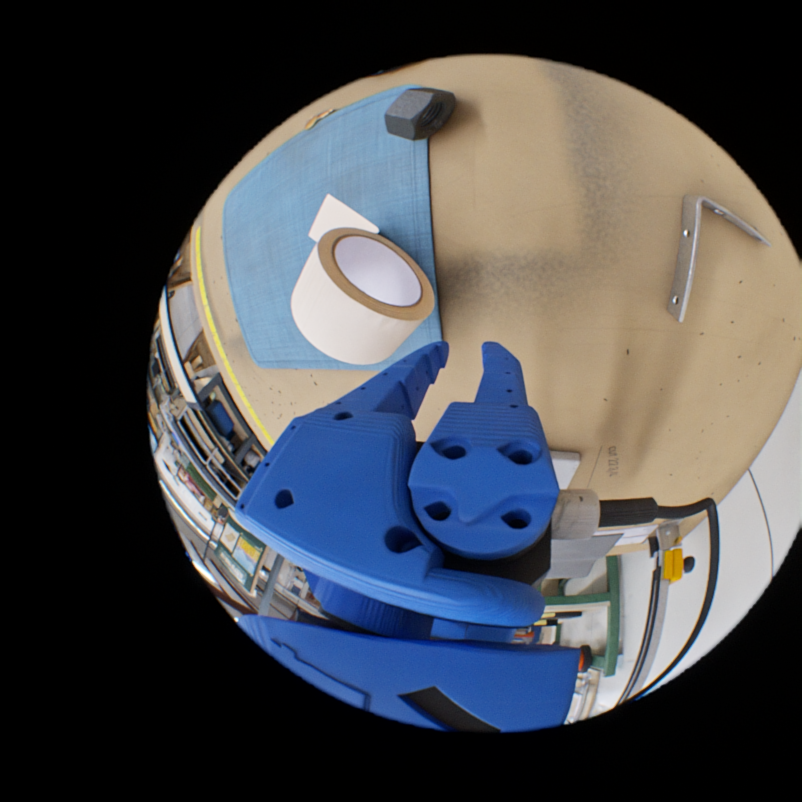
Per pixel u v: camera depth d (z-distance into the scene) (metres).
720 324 0.157
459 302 0.188
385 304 0.121
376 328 0.122
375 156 0.116
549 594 1.793
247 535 2.006
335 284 0.099
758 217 0.078
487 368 0.084
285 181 0.117
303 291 0.107
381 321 0.119
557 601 0.707
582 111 0.083
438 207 0.145
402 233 0.156
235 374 0.281
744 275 0.123
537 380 0.222
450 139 0.111
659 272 0.148
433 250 0.165
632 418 0.233
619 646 0.519
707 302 0.150
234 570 1.479
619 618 0.593
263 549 1.918
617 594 0.677
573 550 0.447
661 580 0.299
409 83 0.070
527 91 0.077
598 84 0.056
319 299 0.104
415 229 0.153
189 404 0.756
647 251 0.141
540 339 0.198
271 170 0.103
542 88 0.073
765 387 0.177
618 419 0.236
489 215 0.146
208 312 0.210
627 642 0.484
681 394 0.207
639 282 0.157
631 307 0.170
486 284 0.177
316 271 0.098
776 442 0.204
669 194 0.109
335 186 0.129
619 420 0.236
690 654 0.162
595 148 0.103
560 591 1.736
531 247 0.157
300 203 0.135
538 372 0.217
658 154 0.090
